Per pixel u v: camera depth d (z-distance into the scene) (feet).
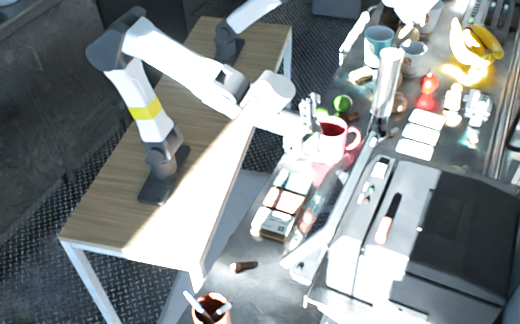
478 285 1.607
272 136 8.882
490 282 1.619
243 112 3.219
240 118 4.563
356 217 1.804
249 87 3.264
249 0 4.647
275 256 3.588
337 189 2.866
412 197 1.855
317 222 2.778
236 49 5.314
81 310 6.565
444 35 5.609
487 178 2.435
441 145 4.364
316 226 2.738
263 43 5.445
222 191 3.936
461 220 1.770
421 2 4.206
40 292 6.765
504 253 1.703
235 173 4.129
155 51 3.056
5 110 6.485
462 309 1.724
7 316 6.520
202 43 5.469
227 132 4.431
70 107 7.566
